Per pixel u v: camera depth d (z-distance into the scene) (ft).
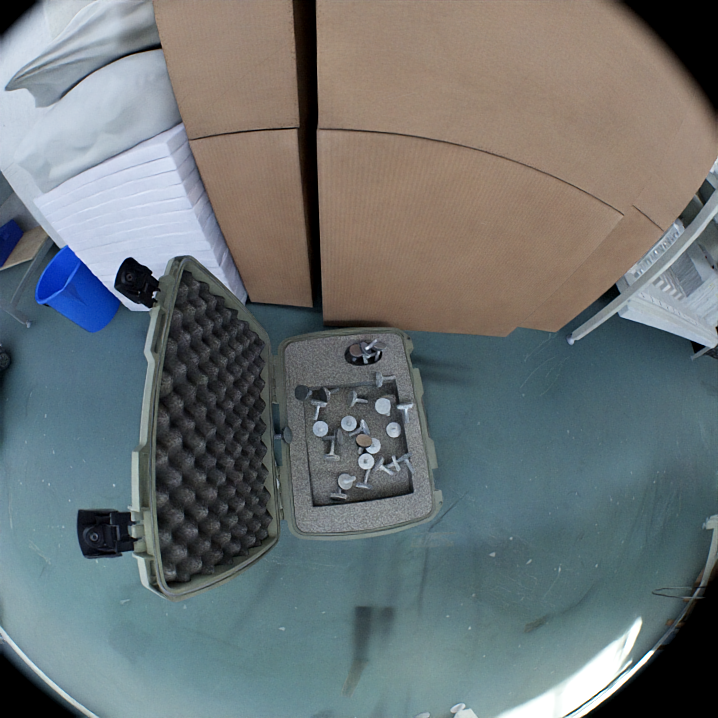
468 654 1.059
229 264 2.095
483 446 1.986
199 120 0.960
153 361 0.863
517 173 0.923
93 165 0.947
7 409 1.907
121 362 2.302
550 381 2.229
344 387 2.055
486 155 0.889
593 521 1.501
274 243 1.822
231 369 1.500
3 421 1.816
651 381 2.149
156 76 0.718
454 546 1.622
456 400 2.175
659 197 0.653
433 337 2.445
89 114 0.612
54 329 2.490
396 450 1.841
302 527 1.515
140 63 0.631
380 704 0.820
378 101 0.749
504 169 0.927
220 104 0.892
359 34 0.493
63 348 2.363
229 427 1.303
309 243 1.885
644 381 2.159
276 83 0.814
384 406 1.843
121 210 1.326
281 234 1.736
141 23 0.434
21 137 0.886
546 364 2.315
